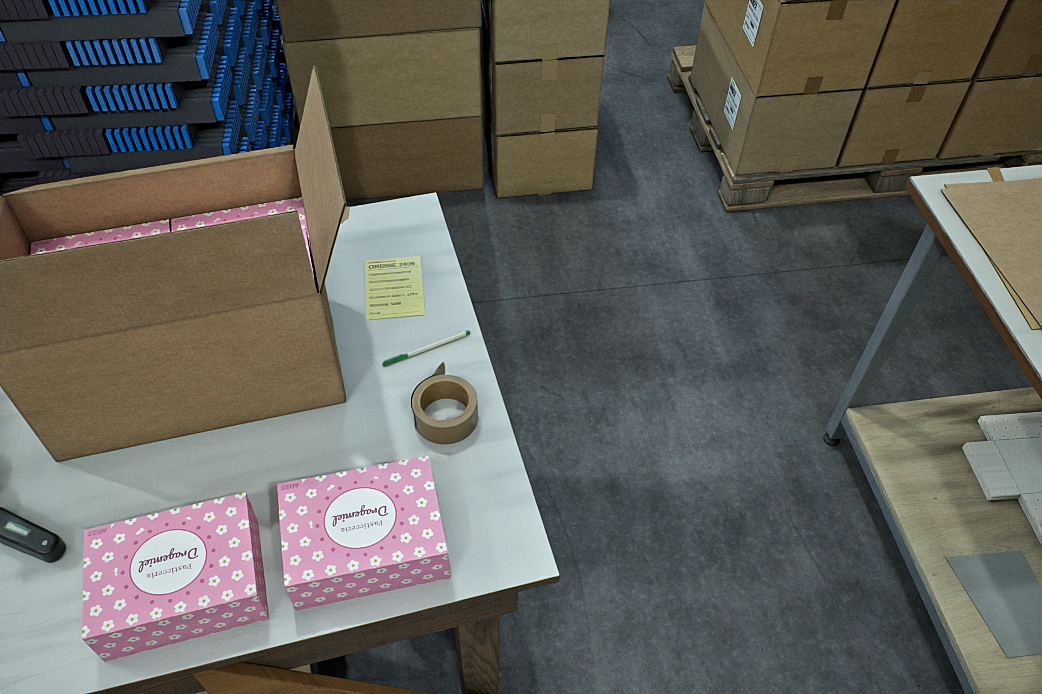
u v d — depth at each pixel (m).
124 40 1.865
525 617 2.119
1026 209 1.737
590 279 2.832
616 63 3.606
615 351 2.643
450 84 2.756
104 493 1.349
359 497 1.257
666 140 3.288
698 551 2.231
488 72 2.864
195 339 1.258
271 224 1.126
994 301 1.587
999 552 2.039
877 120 2.830
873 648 2.077
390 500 1.254
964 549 2.043
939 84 2.755
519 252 2.907
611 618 2.119
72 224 1.455
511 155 2.936
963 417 2.279
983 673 1.862
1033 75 2.777
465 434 1.408
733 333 2.691
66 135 2.028
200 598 1.160
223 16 2.248
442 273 1.650
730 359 2.627
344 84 2.704
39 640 1.204
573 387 2.557
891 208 3.057
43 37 1.849
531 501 1.345
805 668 2.046
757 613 2.129
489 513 1.332
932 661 2.058
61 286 1.117
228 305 1.224
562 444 2.432
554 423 2.476
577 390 2.550
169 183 1.445
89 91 1.948
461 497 1.349
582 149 2.957
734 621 2.116
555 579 1.275
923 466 2.185
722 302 2.772
